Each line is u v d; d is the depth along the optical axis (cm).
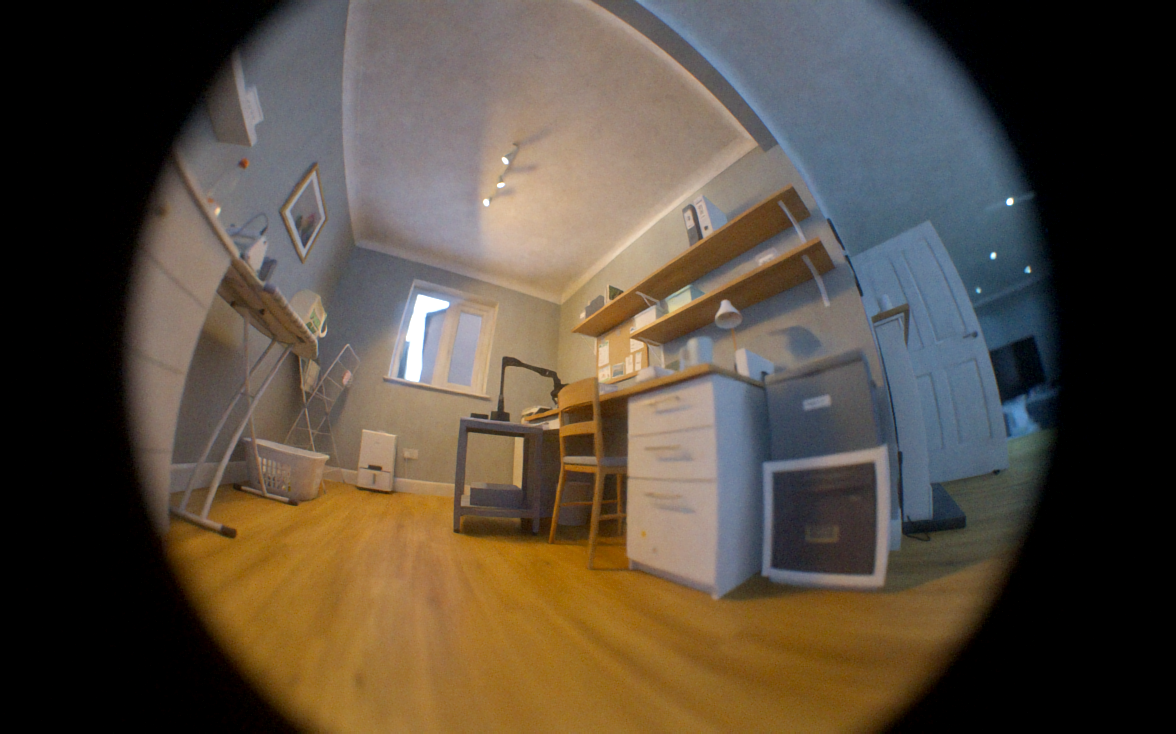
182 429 41.5
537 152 172.8
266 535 50.2
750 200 147.6
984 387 83.7
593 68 115.5
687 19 82.2
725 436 82.8
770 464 79.8
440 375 274.5
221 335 67.1
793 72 94.5
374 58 84.9
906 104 76.0
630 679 34.2
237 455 81.9
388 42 79.0
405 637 37.0
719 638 44.2
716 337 158.0
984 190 86.2
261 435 109.7
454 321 299.2
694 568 72.3
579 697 29.3
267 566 36.2
